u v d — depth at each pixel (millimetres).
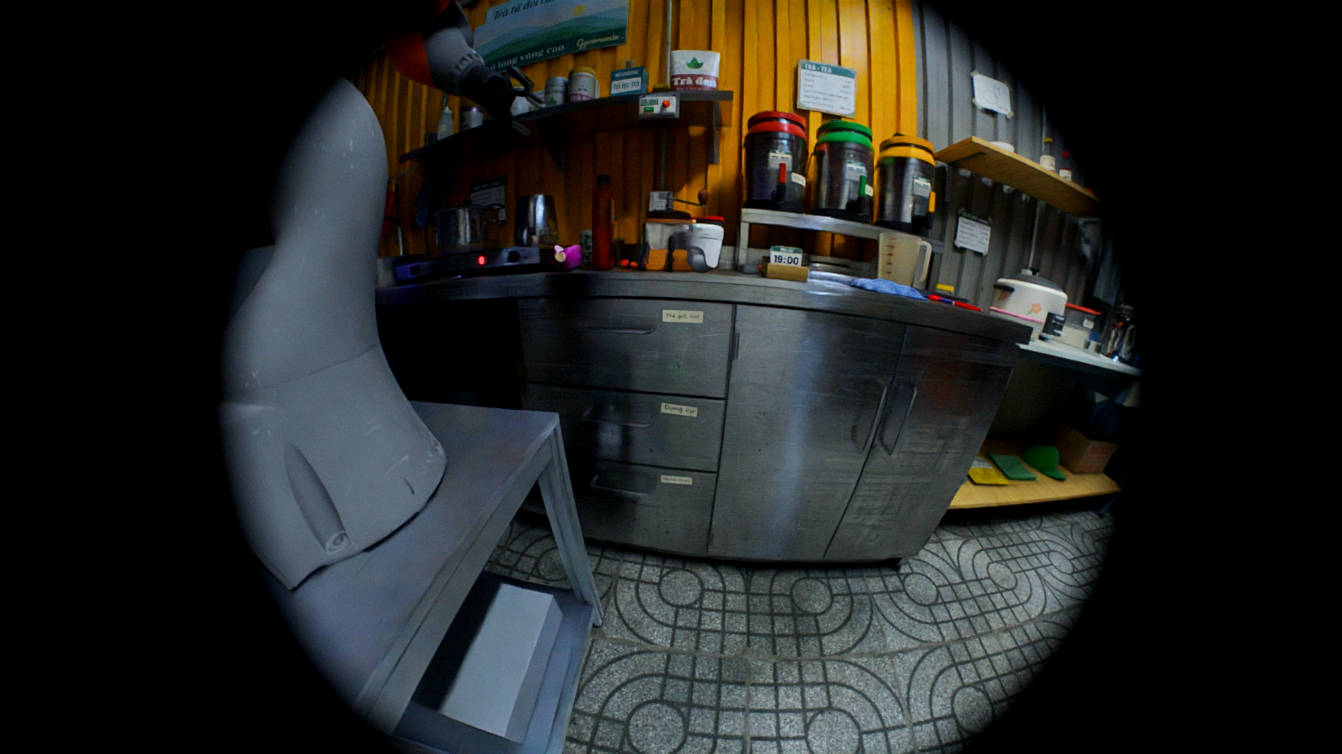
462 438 362
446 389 1165
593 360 618
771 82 819
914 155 635
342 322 175
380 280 740
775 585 807
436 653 361
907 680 478
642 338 586
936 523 678
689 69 713
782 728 434
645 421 659
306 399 150
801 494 685
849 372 555
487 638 417
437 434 364
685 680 554
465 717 279
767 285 509
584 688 516
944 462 601
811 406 594
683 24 734
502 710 306
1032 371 1035
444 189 1088
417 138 987
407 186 1100
